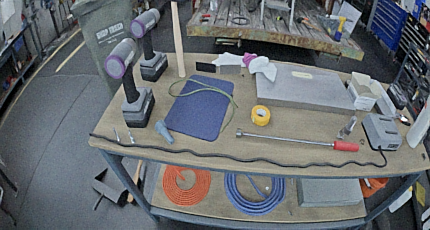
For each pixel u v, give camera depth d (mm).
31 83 2241
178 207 970
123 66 415
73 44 3029
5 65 1895
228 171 527
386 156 481
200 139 541
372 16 3405
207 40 2711
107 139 520
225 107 618
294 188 1037
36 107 1818
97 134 544
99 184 1165
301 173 477
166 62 760
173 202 980
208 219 950
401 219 944
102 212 1108
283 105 626
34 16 2331
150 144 526
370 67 2493
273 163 485
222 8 2240
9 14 1609
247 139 542
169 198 993
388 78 2338
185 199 995
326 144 507
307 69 741
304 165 473
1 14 1295
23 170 1194
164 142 532
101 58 1503
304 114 608
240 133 528
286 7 1744
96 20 1284
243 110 617
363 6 3654
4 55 1546
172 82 713
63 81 2166
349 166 471
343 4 1958
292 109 623
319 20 2121
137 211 1144
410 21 1944
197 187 1045
